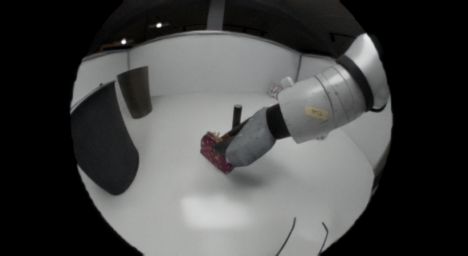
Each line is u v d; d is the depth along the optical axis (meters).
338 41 0.656
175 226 0.100
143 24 0.738
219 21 0.737
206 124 0.442
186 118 0.473
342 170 0.195
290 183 0.214
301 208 0.140
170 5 0.461
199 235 0.095
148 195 0.142
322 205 0.120
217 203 0.174
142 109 0.424
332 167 0.226
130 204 0.089
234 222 0.134
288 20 0.829
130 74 0.274
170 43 0.558
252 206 0.169
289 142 0.367
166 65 0.657
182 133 0.375
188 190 0.191
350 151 0.268
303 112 0.076
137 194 0.128
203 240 0.085
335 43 0.812
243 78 0.881
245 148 0.107
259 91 0.988
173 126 0.407
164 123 0.420
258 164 0.279
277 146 0.348
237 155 0.106
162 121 0.432
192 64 0.718
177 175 0.221
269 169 0.263
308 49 2.205
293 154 0.311
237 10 1.050
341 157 0.255
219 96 0.781
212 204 0.170
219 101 0.688
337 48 0.906
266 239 0.087
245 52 0.745
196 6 0.816
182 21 1.314
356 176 0.124
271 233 0.100
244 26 1.852
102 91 0.069
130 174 0.151
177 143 0.325
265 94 0.949
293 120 0.085
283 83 0.143
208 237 0.095
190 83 0.805
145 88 0.410
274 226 0.115
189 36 0.571
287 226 0.106
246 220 0.138
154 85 0.716
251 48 0.730
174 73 0.718
